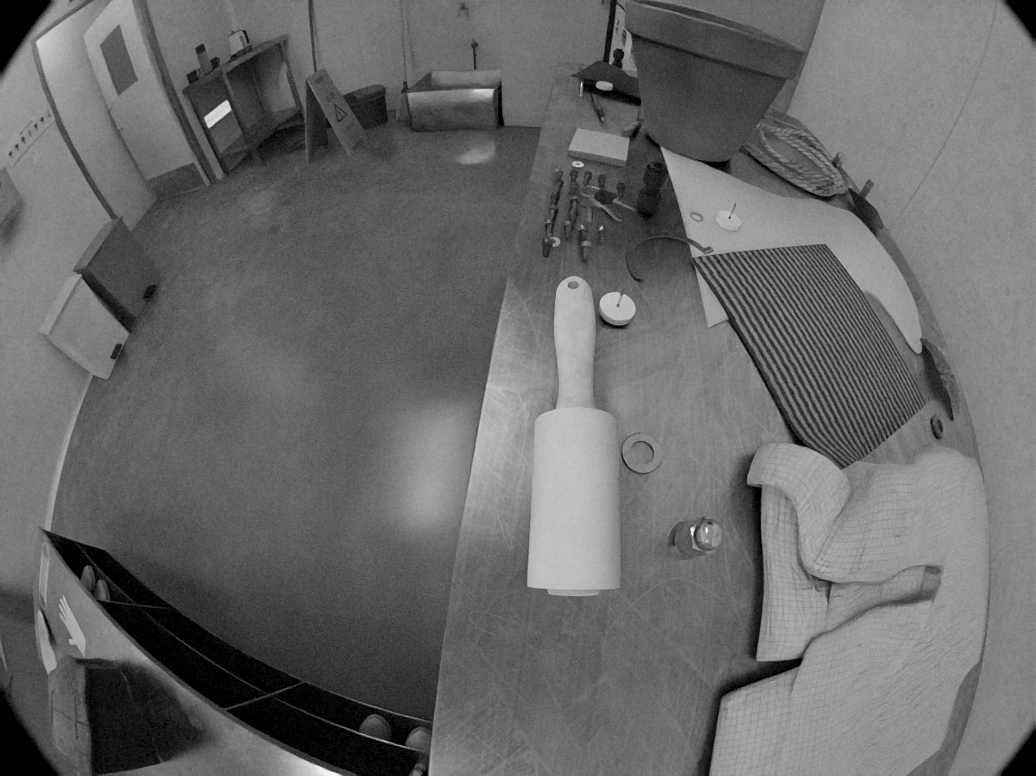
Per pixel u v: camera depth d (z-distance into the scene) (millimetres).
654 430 263
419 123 2053
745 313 313
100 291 1137
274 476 1062
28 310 645
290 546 961
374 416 1174
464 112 1978
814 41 509
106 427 1083
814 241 381
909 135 336
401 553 979
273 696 563
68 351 905
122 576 744
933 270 360
